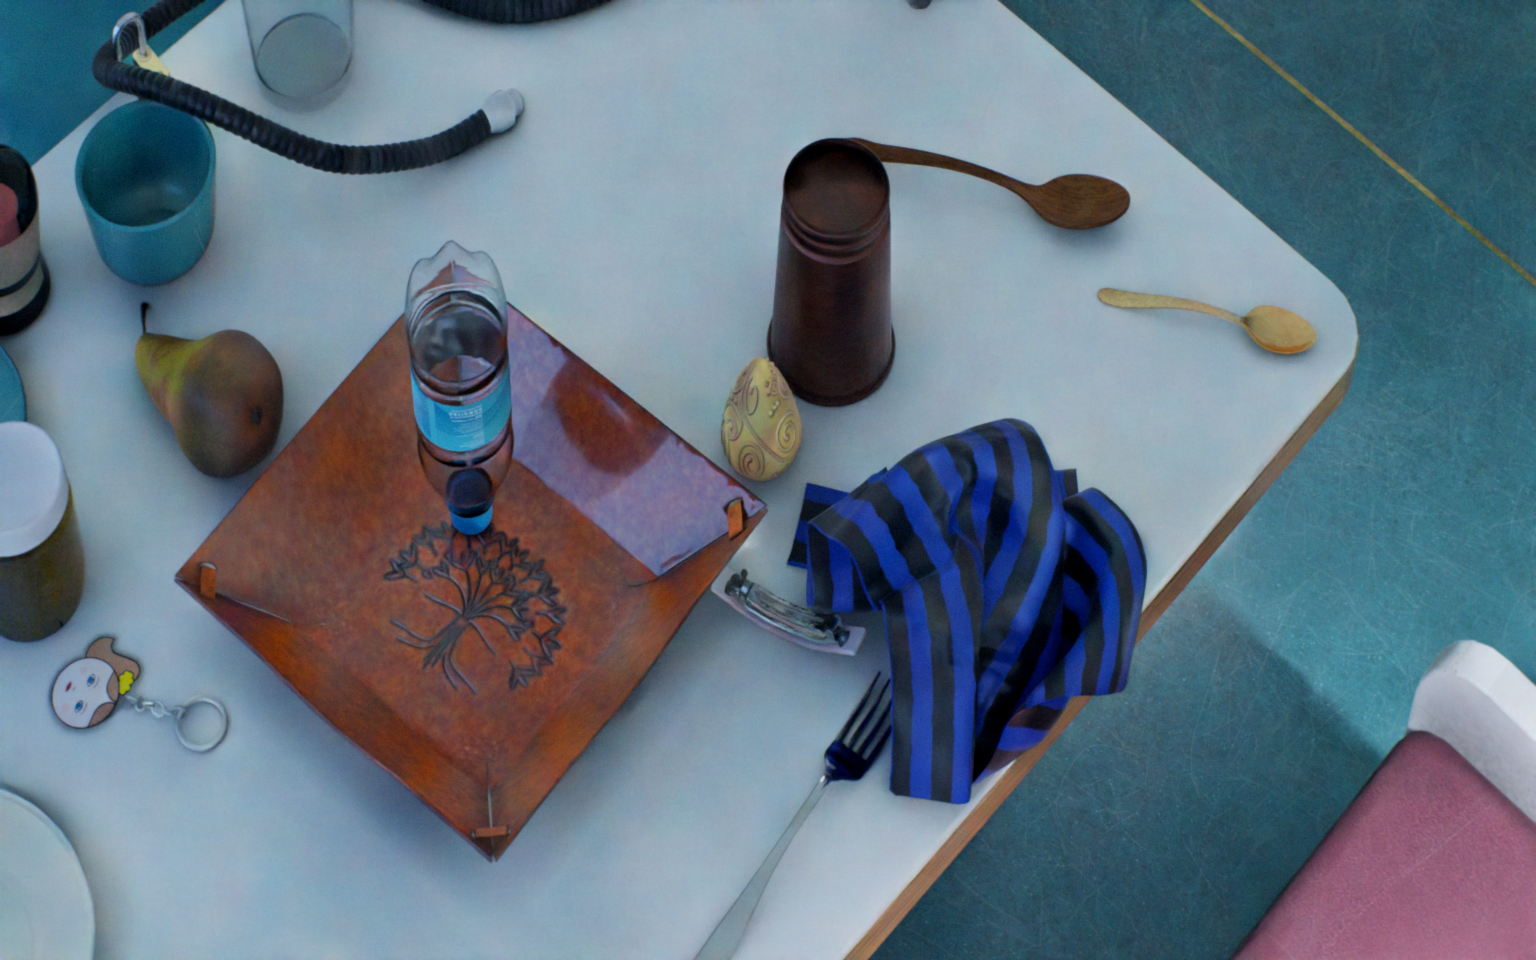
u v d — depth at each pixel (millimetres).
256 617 1759
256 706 1759
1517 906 2025
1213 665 2697
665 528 1800
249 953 1676
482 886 1700
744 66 2017
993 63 2021
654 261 1931
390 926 1686
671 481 1799
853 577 1754
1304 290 1924
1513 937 2013
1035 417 1871
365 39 2028
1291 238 2950
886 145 1957
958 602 1693
